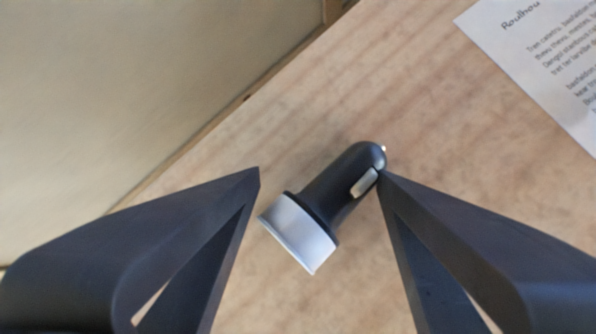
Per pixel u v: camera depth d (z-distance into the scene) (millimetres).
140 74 743
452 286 85
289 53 1128
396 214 102
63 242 56
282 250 130
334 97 141
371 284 123
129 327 51
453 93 135
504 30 138
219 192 87
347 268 126
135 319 131
